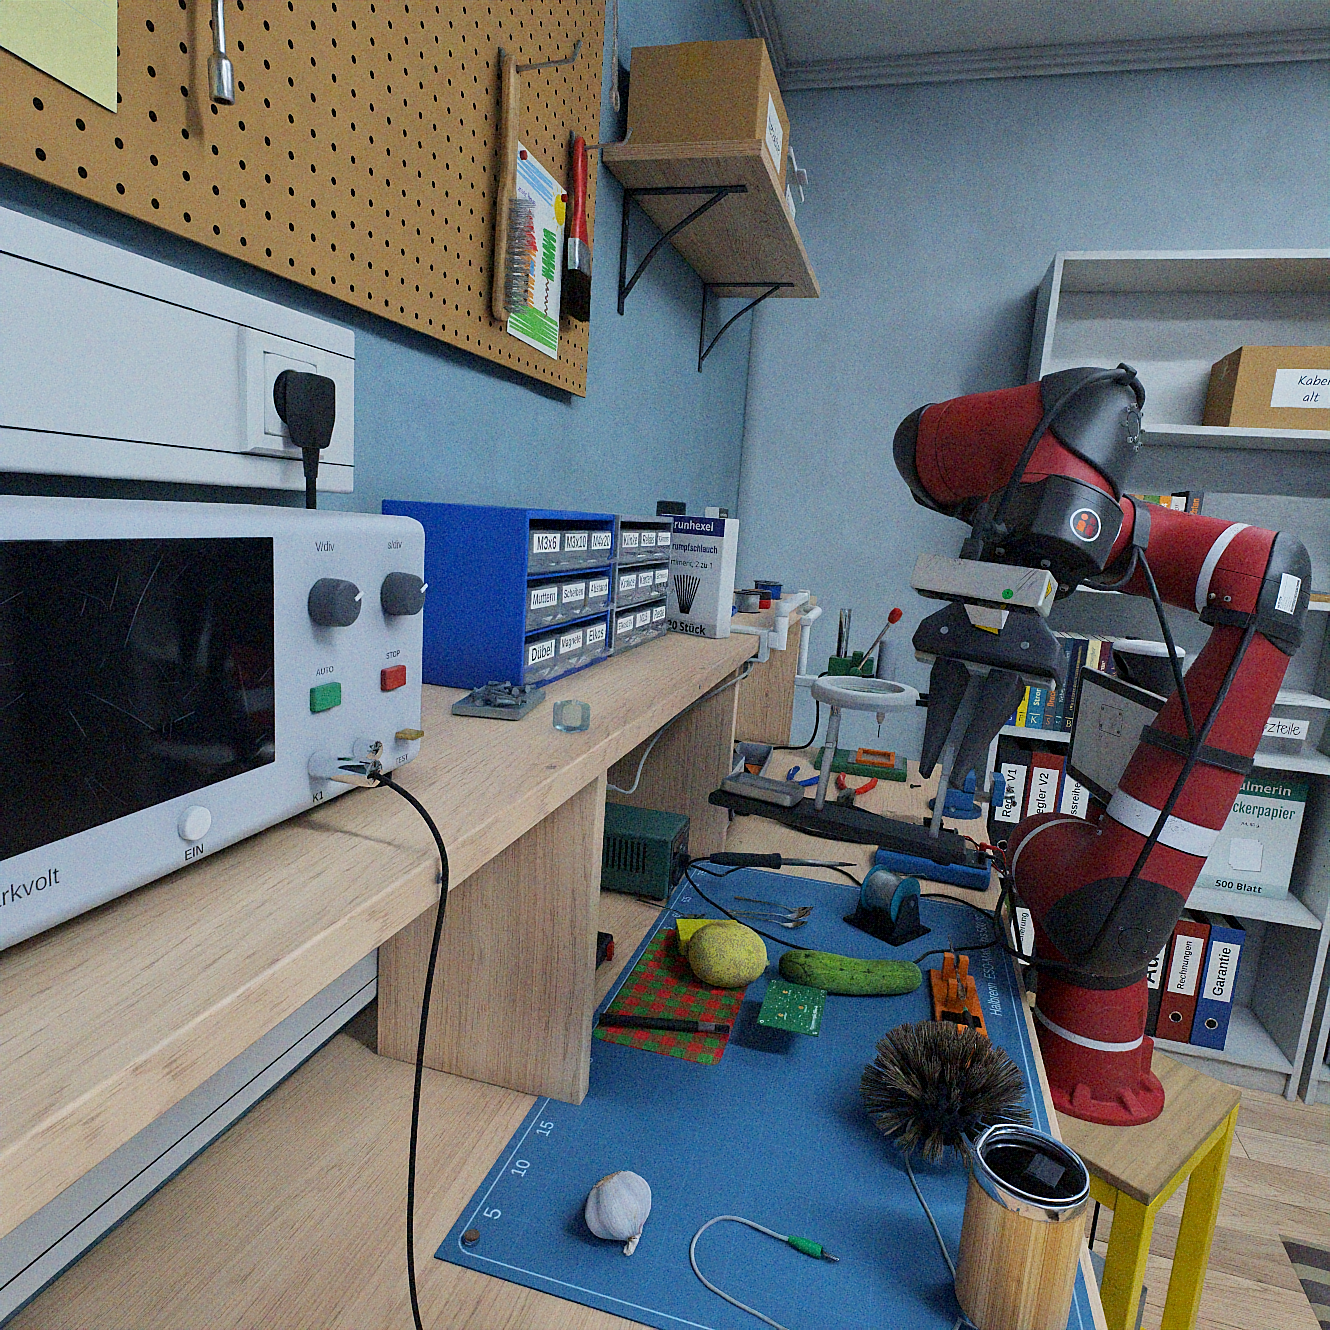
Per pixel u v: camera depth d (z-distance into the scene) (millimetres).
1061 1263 568
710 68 1272
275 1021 322
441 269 875
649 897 1248
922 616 2477
